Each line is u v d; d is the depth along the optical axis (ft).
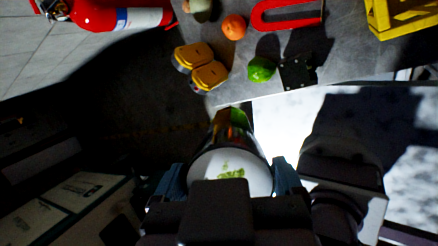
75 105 10.791
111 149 10.930
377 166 1.709
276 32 1.495
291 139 2.217
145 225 0.358
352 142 1.820
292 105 2.039
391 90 1.574
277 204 0.366
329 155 1.915
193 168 0.523
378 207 1.449
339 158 1.855
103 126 10.174
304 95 1.934
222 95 2.005
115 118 9.166
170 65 5.998
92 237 5.490
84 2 1.770
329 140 1.901
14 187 10.903
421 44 1.136
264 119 2.280
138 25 2.336
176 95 6.439
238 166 0.500
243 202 0.289
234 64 1.787
